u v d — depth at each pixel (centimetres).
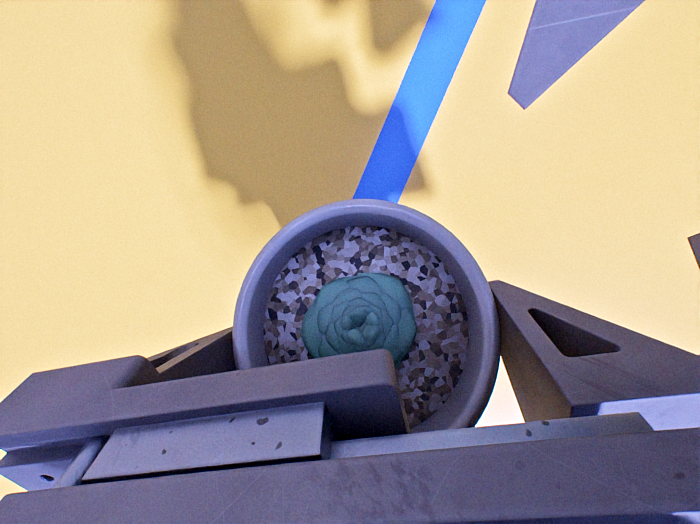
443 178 18.9
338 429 5.4
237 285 22.0
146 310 23.7
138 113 23.8
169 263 23.2
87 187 24.9
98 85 24.6
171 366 7.6
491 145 18.3
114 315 24.4
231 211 22.1
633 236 16.8
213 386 5.5
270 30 21.4
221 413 5.2
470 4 18.5
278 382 5.2
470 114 18.6
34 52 25.9
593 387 6.2
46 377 7.0
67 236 25.3
